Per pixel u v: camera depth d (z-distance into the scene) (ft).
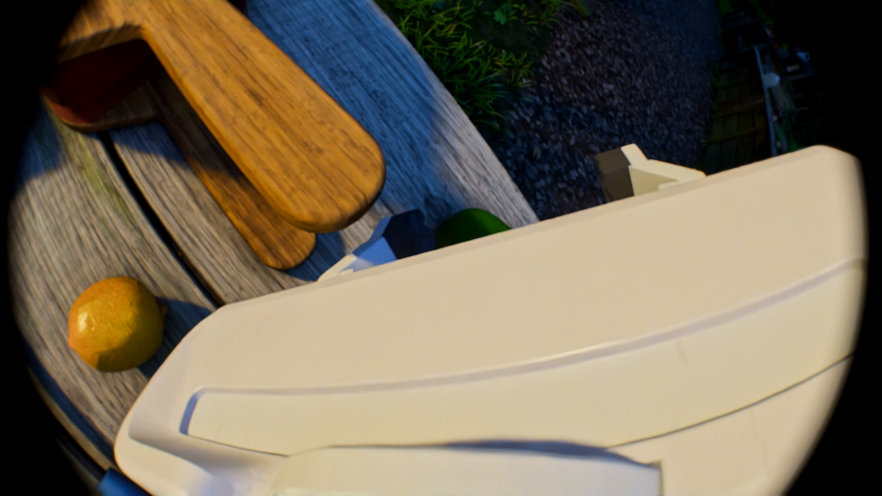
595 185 4.570
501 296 0.218
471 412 0.171
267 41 0.351
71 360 0.415
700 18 10.907
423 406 0.185
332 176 0.341
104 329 0.362
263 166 0.318
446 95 0.884
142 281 0.520
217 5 0.337
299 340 0.266
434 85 0.869
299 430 0.201
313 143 0.342
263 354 0.270
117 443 0.194
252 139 0.320
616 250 0.205
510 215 0.947
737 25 12.883
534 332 0.185
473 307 0.220
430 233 0.475
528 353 0.176
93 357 0.352
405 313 0.242
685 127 6.767
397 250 0.433
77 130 0.439
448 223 0.787
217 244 0.602
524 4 4.357
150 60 0.485
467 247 0.276
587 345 0.164
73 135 0.443
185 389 0.272
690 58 8.198
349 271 0.379
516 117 3.958
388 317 0.246
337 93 0.743
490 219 0.759
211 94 0.313
